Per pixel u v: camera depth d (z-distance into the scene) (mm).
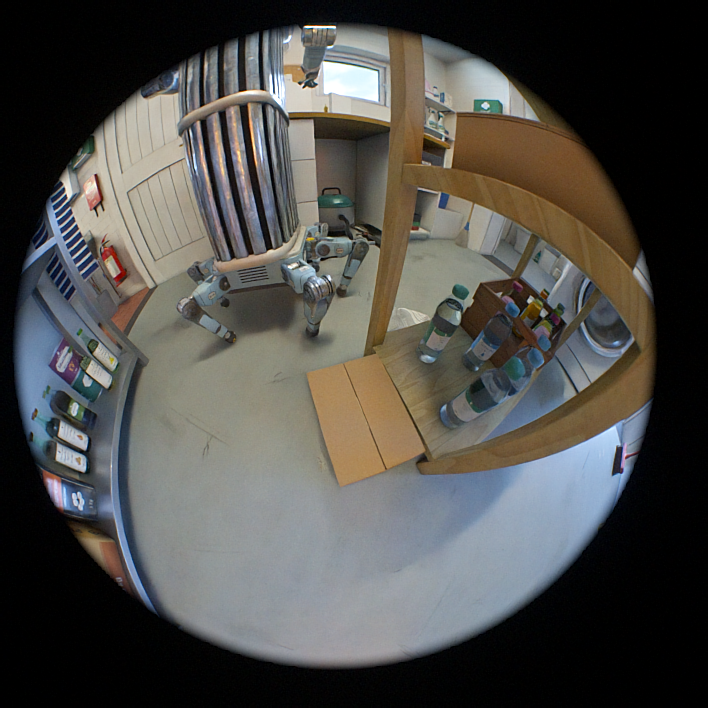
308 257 583
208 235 332
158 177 474
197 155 163
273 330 646
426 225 1221
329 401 345
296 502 311
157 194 565
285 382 513
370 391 356
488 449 151
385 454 276
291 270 427
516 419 380
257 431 420
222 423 426
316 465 370
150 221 674
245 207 292
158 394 463
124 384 376
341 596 139
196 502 270
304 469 364
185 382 503
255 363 556
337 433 305
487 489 274
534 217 56
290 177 382
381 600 120
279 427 430
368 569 193
